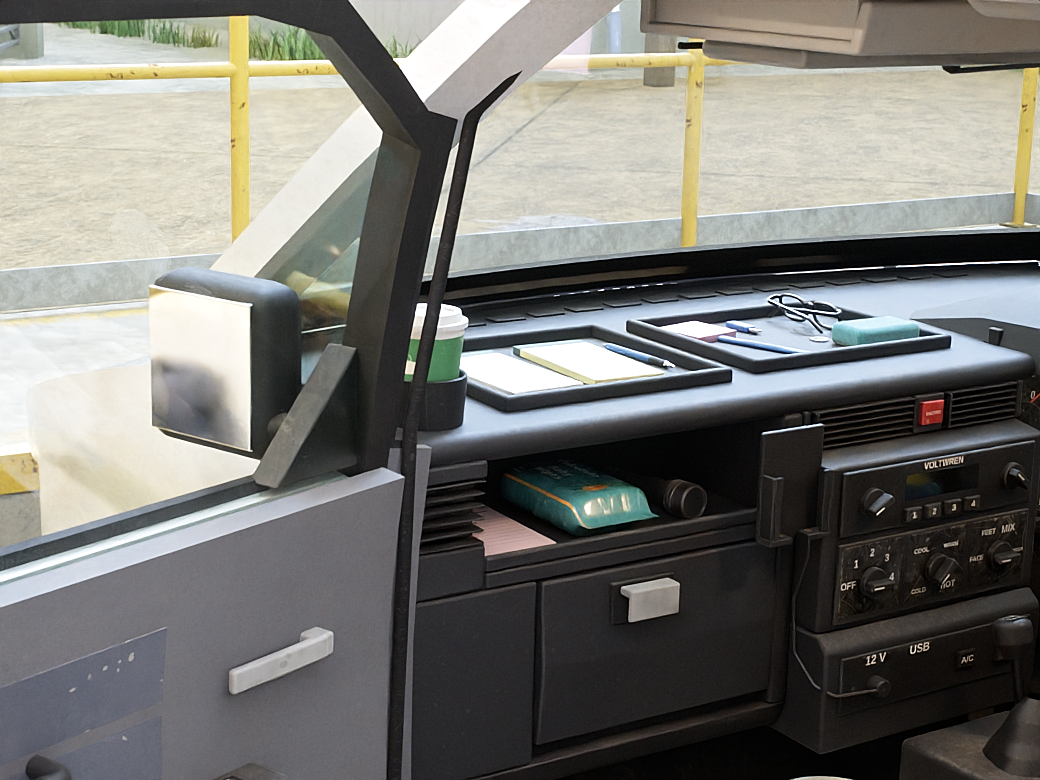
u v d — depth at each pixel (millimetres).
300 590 1814
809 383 2347
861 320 2579
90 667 1615
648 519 2325
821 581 2340
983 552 2478
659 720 2334
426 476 2041
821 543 2329
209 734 1760
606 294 2885
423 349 1989
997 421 2519
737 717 2379
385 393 1881
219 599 1724
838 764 2667
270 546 1760
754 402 2283
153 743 1701
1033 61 1944
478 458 2085
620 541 2212
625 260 2816
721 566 2300
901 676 2417
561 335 2547
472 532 2094
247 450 1891
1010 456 2466
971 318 2644
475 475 2082
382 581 1915
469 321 2640
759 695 2411
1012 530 2500
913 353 2526
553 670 2189
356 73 1672
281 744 1842
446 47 1914
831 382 2360
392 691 2066
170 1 1446
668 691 2297
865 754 2807
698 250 2877
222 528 1716
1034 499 2518
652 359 2420
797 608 2379
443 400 2079
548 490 2272
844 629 2379
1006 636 2368
